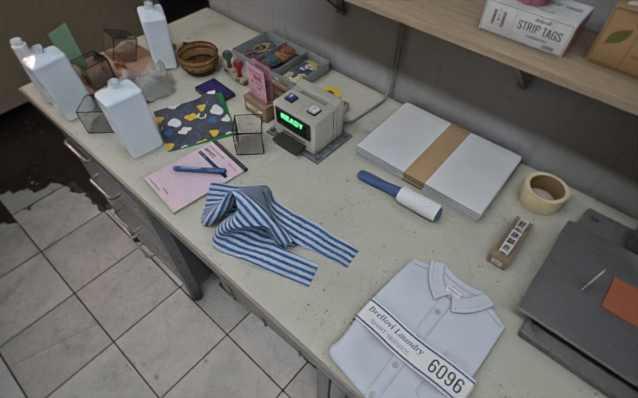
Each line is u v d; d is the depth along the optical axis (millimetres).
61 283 1792
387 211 947
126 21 2610
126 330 1658
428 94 1133
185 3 3582
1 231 1968
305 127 995
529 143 1013
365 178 991
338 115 1040
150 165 1035
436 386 670
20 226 1990
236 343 1630
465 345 729
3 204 2086
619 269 770
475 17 803
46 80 1036
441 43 1012
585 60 705
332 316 778
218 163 1032
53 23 2299
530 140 1006
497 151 1042
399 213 944
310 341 746
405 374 694
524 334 740
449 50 1009
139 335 1645
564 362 710
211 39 1445
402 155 1028
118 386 1518
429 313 772
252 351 1609
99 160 1049
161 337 1641
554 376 712
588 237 817
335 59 1300
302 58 1330
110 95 924
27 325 1666
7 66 2236
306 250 875
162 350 1607
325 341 747
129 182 996
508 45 735
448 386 670
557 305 720
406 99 1199
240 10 1481
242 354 1601
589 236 819
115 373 1548
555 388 699
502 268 844
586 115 880
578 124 904
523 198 955
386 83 1214
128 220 1638
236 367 1568
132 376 1542
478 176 983
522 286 825
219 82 1253
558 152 975
